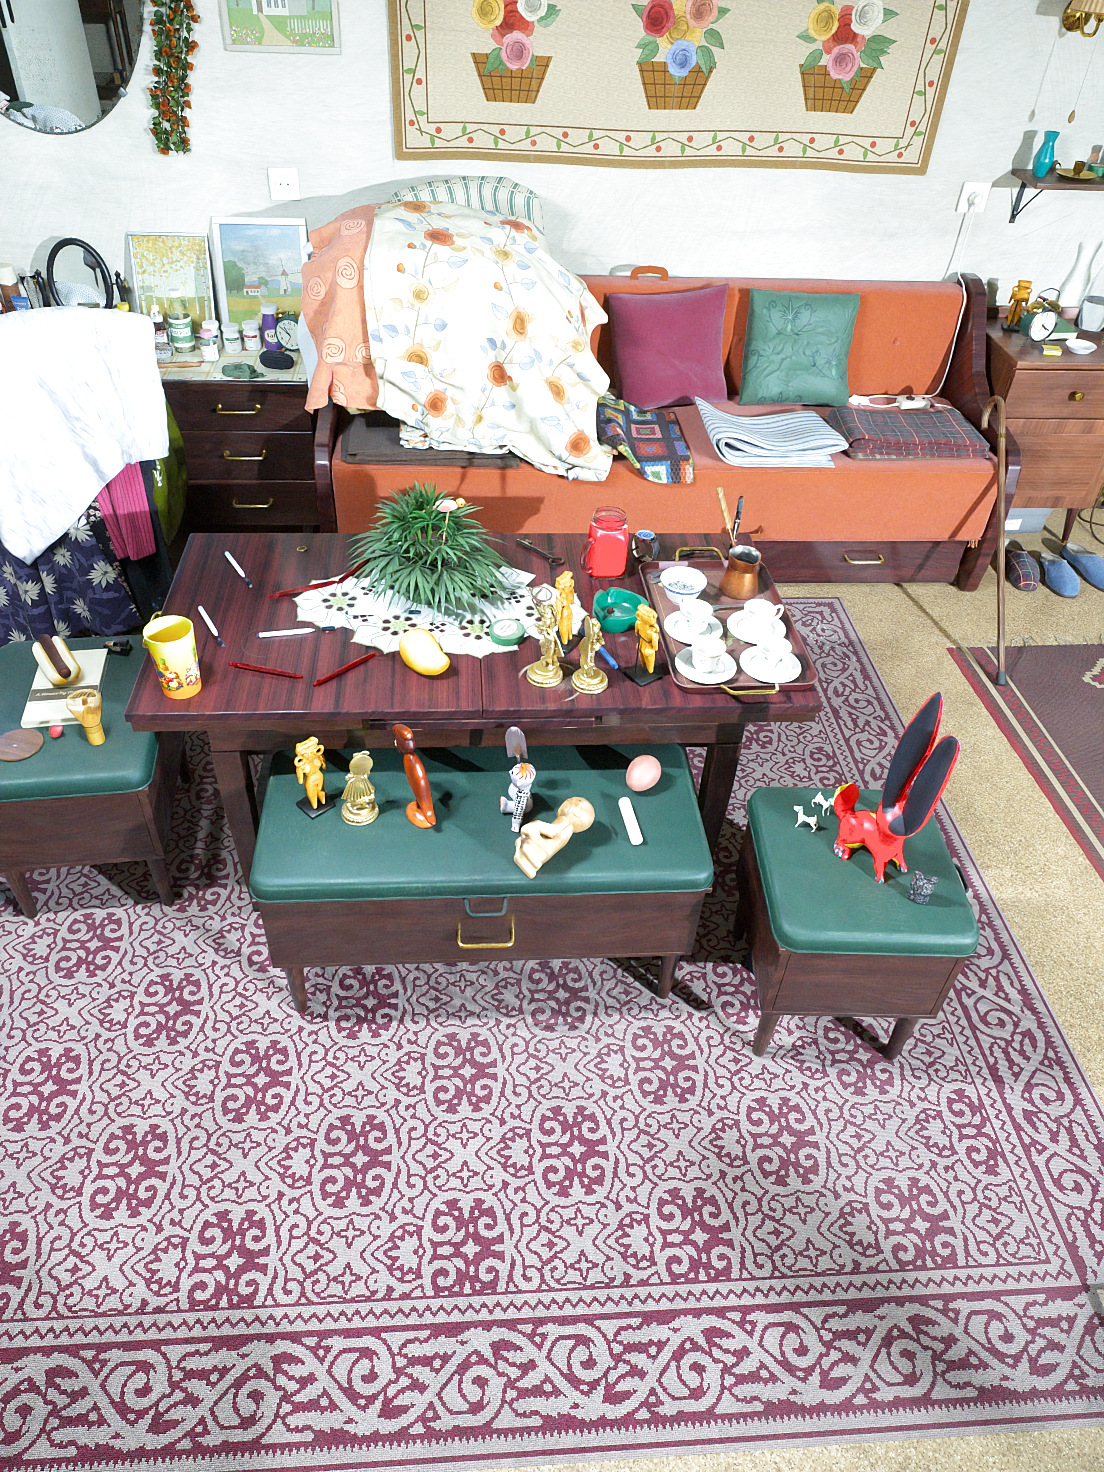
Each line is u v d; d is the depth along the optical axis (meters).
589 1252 1.673
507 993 2.041
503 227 2.551
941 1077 1.938
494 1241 1.680
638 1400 1.517
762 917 1.842
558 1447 1.469
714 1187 1.762
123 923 2.135
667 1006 2.033
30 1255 1.637
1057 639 3.050
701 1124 1.848
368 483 2.819
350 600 2.014
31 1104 1.828
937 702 1.506
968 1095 1.911
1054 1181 1.793
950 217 3.120
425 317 2.536
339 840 1.771
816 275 3.208
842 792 1.769
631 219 3.064
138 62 2.725
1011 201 3.101
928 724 1.533
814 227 3.113
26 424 2.291
